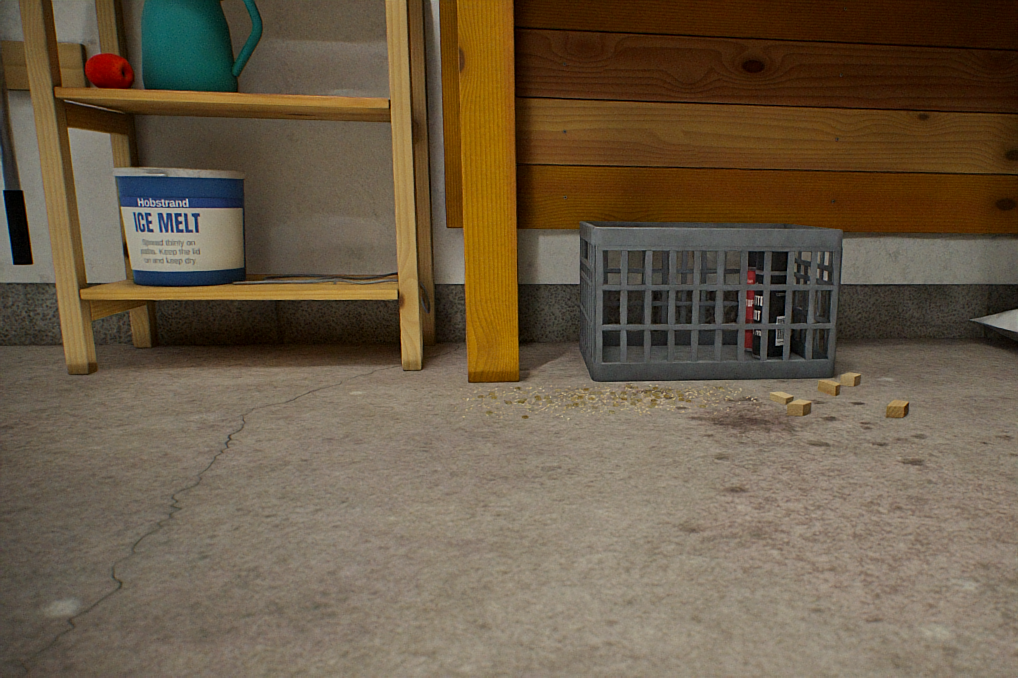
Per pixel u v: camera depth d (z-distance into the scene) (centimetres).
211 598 66.7
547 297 183.9
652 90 175.8
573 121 174.8
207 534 79.0
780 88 179.6
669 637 62.0
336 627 62.6
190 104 141.5
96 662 57.4
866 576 72.6
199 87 145.1
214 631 61.7
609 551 76.9
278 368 153.1
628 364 146.5
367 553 75.5
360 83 168.9
